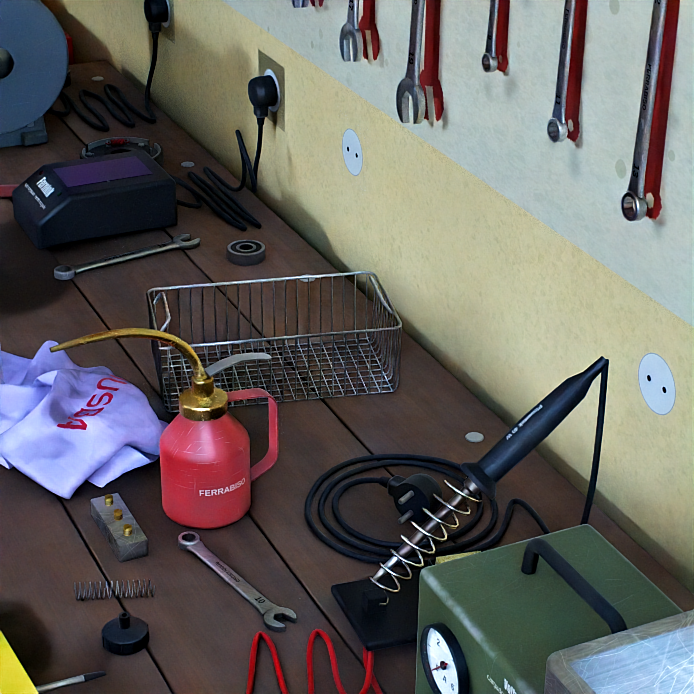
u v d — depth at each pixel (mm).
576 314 1401
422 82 1486
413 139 1618
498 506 1387
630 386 1345
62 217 1825
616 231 1243
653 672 921
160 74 2296
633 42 1176
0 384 1409
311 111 1836
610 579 1082
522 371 1507
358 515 1373
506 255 1492
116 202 1846
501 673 1008
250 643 1220
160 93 2312
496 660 1012
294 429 1497
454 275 1594
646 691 926
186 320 1689
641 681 920
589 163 1259
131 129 2185
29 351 1626
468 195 1537
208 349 1633
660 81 1155
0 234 1877
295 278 1614
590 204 1269
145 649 1213
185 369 1592
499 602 1059
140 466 1410
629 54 1183
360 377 1582
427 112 1489
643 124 1161
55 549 1325
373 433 1491
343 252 1830
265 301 1730
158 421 1420
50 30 2006
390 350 1576
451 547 1325
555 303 1429
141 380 1575
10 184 2011
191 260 1826
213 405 1320
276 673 1186
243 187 1957
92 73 2390
